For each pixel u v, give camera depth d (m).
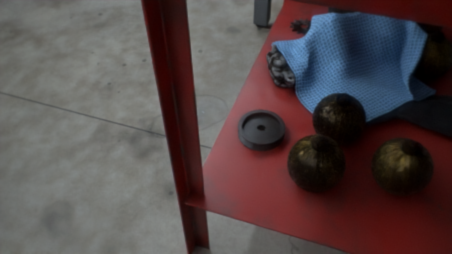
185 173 0.687
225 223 0.913
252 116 0.835
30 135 1.092
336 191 0.727
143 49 1.354
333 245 0.656
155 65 0.485
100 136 1.090
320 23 0.922
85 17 1.485
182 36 0.480
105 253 0.864
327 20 0.913
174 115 0.581
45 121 1.128
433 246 0.655
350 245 0.656
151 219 0.919
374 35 0.937
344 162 0.683
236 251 0.867
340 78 0.904
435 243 0.659
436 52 0.865
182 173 0.677
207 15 1.495
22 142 1.075
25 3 1.551
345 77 0.908
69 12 1.508
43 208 0.939
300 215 0.694
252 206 0.706
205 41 1.385
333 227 0.678
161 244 0.878
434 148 0.795
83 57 1.324
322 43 0.921
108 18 1.481
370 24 0.939
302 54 0.914
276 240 0.884
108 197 0.959
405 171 0.655
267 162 0.771
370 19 0.940
